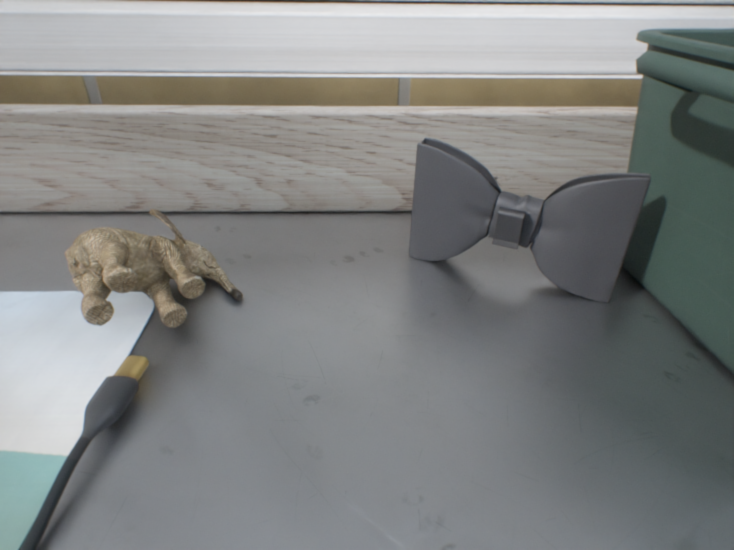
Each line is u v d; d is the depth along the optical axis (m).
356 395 0.212
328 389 0.215
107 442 0.190
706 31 0.262
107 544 0.157
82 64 0.352
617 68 0.364
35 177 0.346
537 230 0.271
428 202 0.288
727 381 0.222
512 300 0.274
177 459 0.184
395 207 0.367
